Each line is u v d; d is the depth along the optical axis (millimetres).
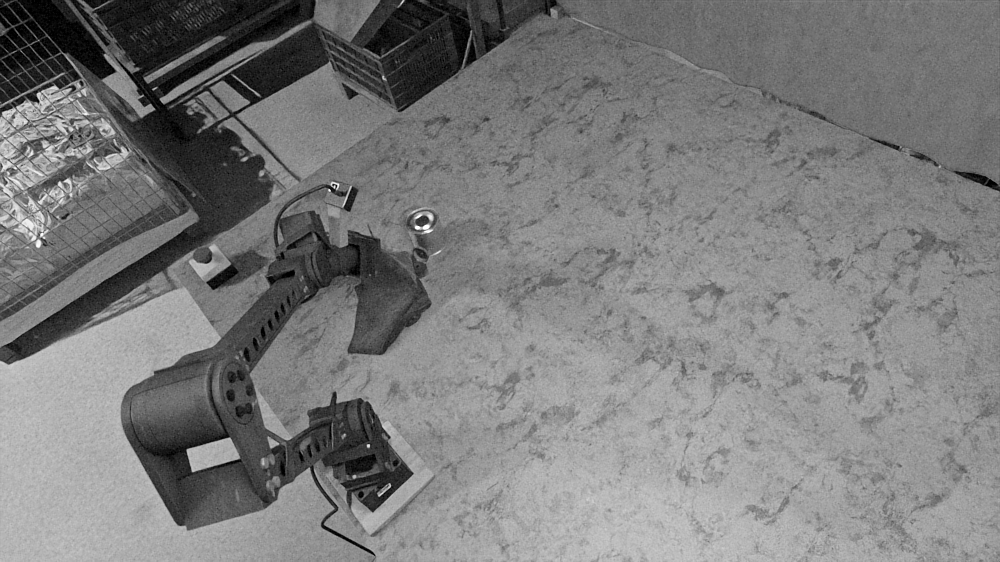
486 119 1462
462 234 1250
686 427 930
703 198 1197
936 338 946
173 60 3427
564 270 1150
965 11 960
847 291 1022
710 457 897
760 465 878
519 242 1211
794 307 1021
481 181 1336
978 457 835
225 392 453
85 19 3031
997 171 1090
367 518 915
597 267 1141
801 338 985
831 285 1033
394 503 922
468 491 929
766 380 953
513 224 1243
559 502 896
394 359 1096
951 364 918
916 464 844
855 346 961
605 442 938
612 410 967
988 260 1011
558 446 947
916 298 992
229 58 3592
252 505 474
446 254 1225
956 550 775
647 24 1487
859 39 1115
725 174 1225
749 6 1233
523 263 1177
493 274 1174
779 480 862
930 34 1015
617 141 1338
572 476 915
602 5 1557
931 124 1121
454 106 1515
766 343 990
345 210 928
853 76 1165
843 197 1140
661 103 1388
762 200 1169
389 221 1310
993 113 1020
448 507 919
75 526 1950
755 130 1285
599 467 916
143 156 2458
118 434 2133
